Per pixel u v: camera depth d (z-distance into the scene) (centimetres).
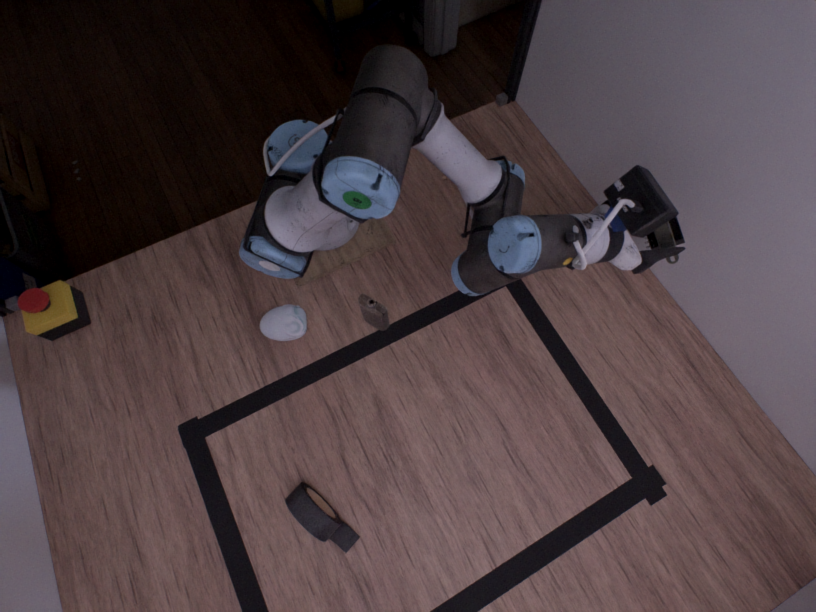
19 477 64.0
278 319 70.8
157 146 184.7
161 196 175.7
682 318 76.1
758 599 61.2
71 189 176.8
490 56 204.0
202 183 178.0
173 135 186.8
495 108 93.1
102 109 191.8
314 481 66.5
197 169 180.5
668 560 62.9
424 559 62.8
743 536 64.0
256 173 180.2
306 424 69.6
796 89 46.8
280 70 200.4
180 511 65.0
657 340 74.7
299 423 69.6
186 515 64.8
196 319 75.9
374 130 40.8
